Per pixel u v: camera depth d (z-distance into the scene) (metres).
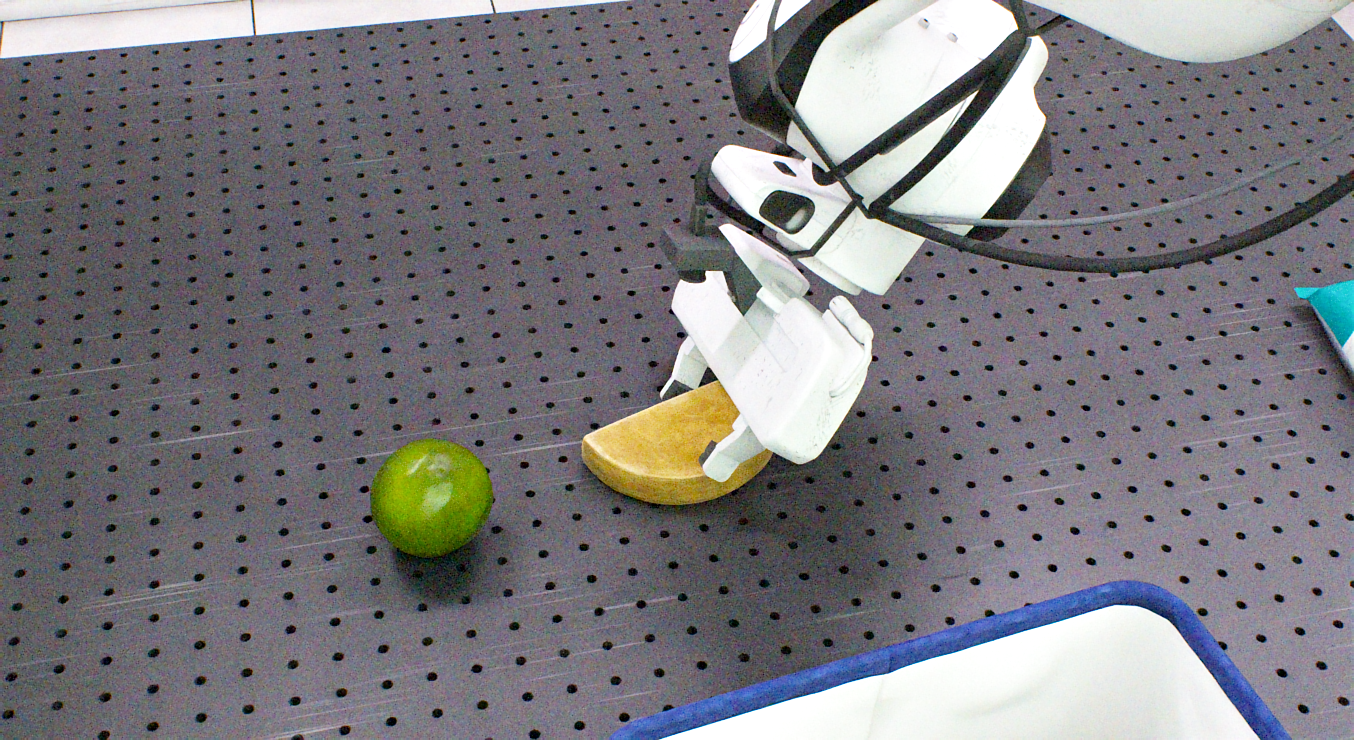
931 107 0.754
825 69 0.806
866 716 0.674
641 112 1.303
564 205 1.213
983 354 1.111
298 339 1.097
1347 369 1.107
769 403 0.926
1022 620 0.654
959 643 0.648
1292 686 0.921
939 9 0.918
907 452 1.042
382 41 1.363
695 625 0.936
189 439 1.028
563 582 0.956
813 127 0.830
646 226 1.205
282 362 1.081
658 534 0.985
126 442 1.024
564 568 0.963
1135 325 1.138
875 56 0.812
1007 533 0.995
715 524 0.992
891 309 1.141
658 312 1.130
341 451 1.025
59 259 1.148
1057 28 1.415
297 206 1.200
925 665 0.657
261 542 0.970
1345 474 1.042
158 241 1.172
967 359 1.107
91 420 1.037
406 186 1.222
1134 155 1.284
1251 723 0.628
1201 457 1.048
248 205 1.199
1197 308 1.153
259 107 1.288
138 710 0.883
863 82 0.813
